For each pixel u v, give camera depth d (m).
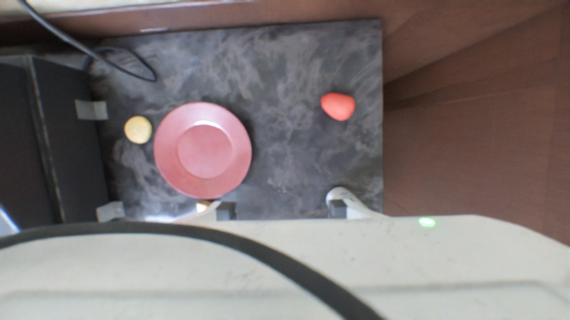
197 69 0.418
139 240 0.069
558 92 0.408
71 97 0.380
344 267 0.054
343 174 0.447
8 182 0.291
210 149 0.432
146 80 0.353
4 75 0.294
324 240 0.067
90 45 0.410
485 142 0.575
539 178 0.452
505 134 0.519
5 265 0.055
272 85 0.422
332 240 0.067
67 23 0.353
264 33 0.409
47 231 0.059
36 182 0.325
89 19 0.347
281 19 0.393
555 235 0.427
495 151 0.548
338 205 0.119
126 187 0.448
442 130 0.733
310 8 0.363
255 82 0.421
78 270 0.054
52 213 0.345
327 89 0.424
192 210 0.456
